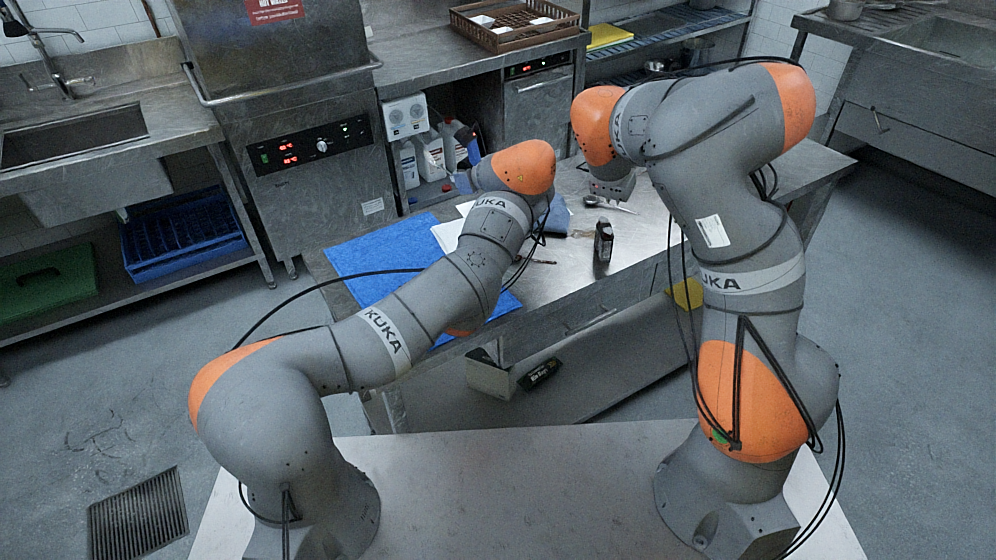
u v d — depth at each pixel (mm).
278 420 781
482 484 1152
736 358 757
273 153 2360
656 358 2097
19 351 2532
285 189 2484
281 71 2183
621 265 1471
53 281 2482
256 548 920
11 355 2516
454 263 976
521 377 2008
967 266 2767
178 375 2401
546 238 1566
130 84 2516
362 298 1400
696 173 676
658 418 2171
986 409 2163
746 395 767
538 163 1235
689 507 1023
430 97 3405
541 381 2033
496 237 1125
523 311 1355
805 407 749
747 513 941
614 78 4051
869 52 2645
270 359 850
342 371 907
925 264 2787
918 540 1809
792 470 1156
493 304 1047
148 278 2509
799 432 786
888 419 2141
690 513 1024
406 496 1137
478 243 1131
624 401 2234
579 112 1034
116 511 1957
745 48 3936
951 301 2594
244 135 2258
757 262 721
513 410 1943
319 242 2736
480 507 1116
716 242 725
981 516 1862
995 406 2172
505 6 3214
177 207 2871
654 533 1068
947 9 2859
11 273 2531
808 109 675
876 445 2061
